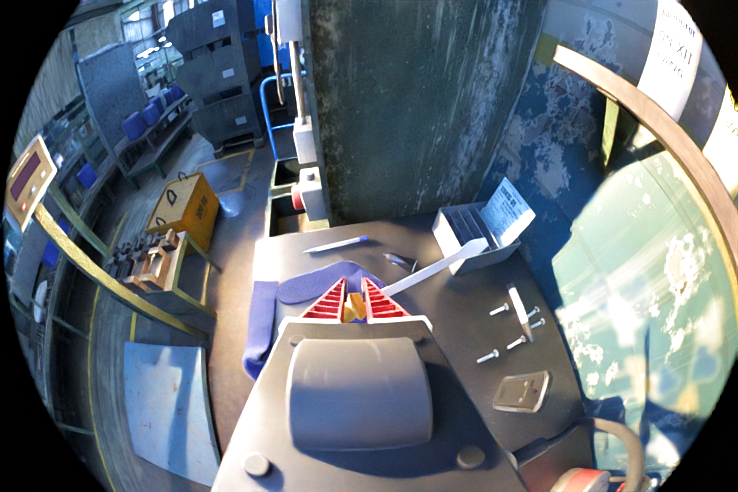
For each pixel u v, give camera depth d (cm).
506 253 41.3
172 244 79.8
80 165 86.1
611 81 9.6
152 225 101.1
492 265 44.0
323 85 37.1
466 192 67.0
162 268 70.9
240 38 118.3
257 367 28.8
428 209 79.2
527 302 38.7
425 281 41.3
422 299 39.0
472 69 39.4
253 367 28.4
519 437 22.1
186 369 76.1
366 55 33.9
